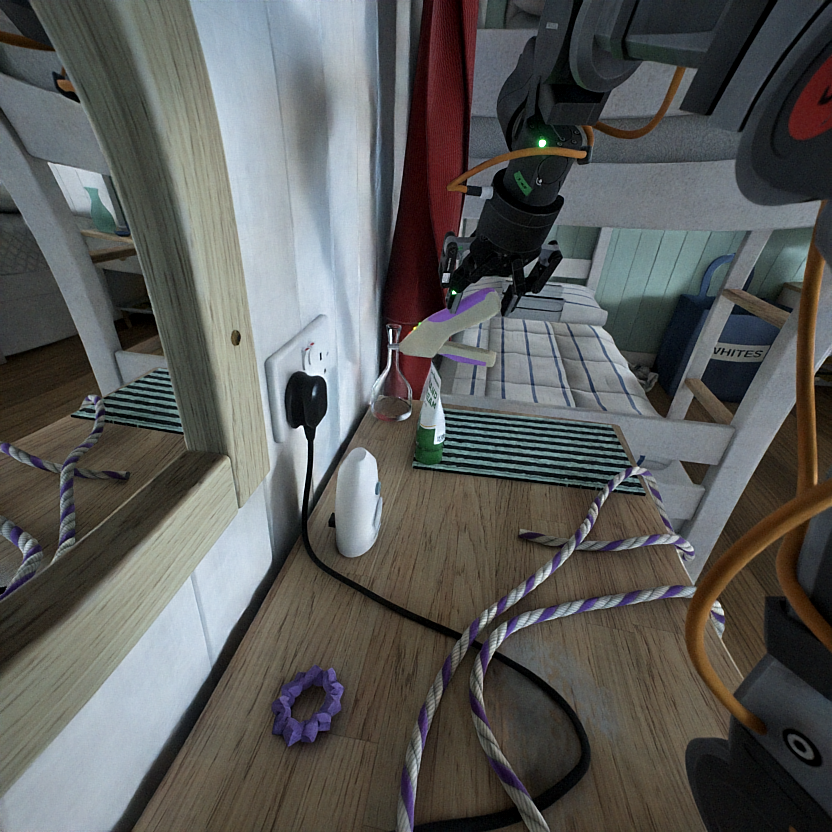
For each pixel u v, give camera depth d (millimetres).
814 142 178
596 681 397
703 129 846
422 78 665
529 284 575
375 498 479
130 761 316
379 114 672
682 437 1082
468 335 1791
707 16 252
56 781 267
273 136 376
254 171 353
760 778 214
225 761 337
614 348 1769
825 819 197
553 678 396
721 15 246
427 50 587
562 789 330
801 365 242
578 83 363
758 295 2723
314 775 331
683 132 849
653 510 593
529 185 442
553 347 1707
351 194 585
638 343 2938
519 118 450
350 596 452
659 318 2849
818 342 937
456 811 321
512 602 448
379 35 637
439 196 680
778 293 2708
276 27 374
